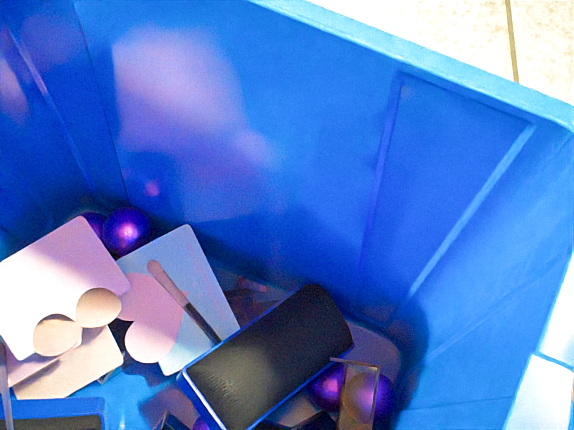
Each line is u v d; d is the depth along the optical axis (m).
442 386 0.567
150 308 0.755
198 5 0.436
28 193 0.751
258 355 0.686
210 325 0.746
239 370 0.676
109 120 0.624
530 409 0.353
